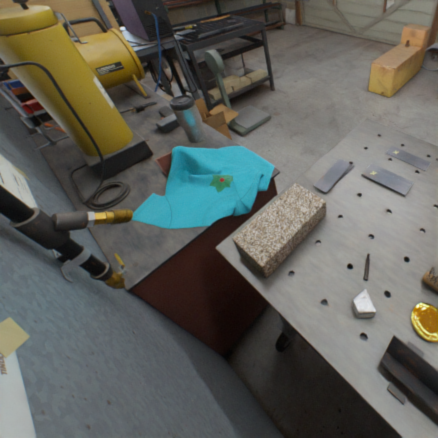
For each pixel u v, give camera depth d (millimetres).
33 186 557
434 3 3651
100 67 1093
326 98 3019
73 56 684
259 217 652
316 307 551
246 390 1030
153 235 687
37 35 608
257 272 609
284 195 705
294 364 1169
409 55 3028
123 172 870
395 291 573
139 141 879
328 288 580
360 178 836
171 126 1040
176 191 798
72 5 1454
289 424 1027
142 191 805
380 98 3003
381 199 769
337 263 623
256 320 1303
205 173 830
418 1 3803
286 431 1013
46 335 241
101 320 365
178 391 418
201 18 4176
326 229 694
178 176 813
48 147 977
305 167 2142
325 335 513
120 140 842
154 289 670
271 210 668
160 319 669
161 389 369
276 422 1031
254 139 2439
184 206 756
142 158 907
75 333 285
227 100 2341
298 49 4279
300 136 2466
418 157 904
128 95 1283
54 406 191
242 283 1014
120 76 1171
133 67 1190
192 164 820
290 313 543
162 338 559
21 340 208
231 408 630
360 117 2704
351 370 471
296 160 2209
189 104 885
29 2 1331
